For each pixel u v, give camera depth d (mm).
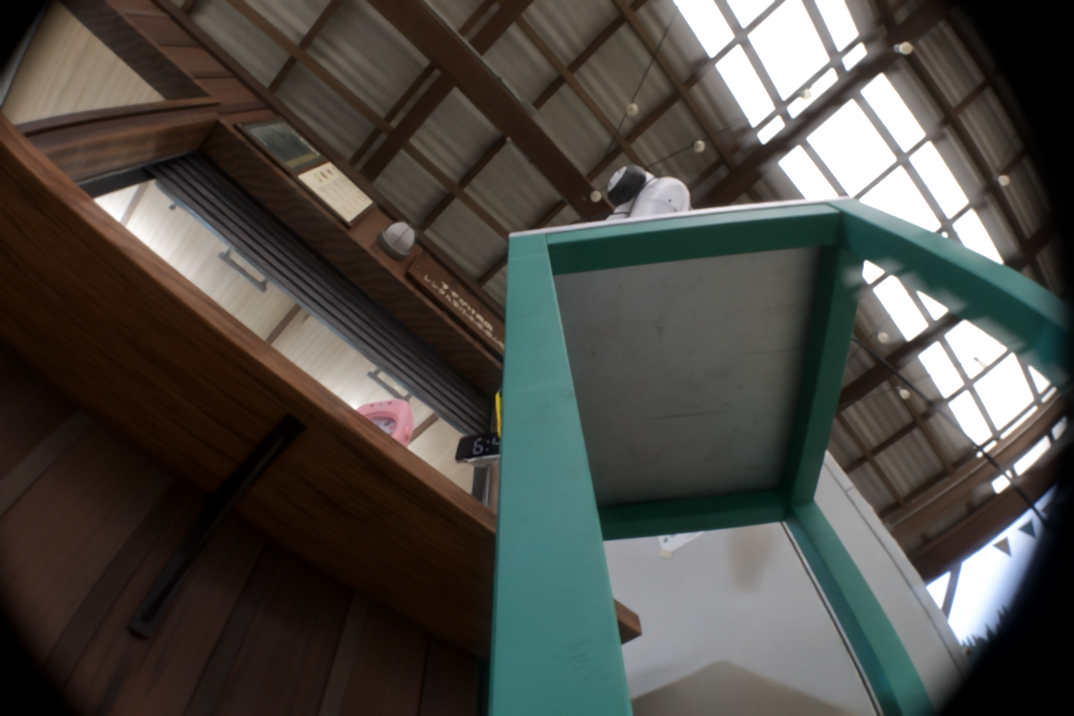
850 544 777
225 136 1491
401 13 1868
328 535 747
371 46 2549
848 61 2920
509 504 196
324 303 1602
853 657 659
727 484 702
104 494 613
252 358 602
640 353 605
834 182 3055
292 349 2373
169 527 656
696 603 926
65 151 909
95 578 540
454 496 720
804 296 564
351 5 2410
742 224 490
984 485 2984
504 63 2703
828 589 567
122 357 607
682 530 695
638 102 2930
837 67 2825
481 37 2389
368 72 2613
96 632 502
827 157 3133
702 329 588
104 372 619
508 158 3045
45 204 511
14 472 529
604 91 2879
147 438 669
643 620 988
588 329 591
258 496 713
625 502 722
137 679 503
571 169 2141
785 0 2608
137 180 1311
